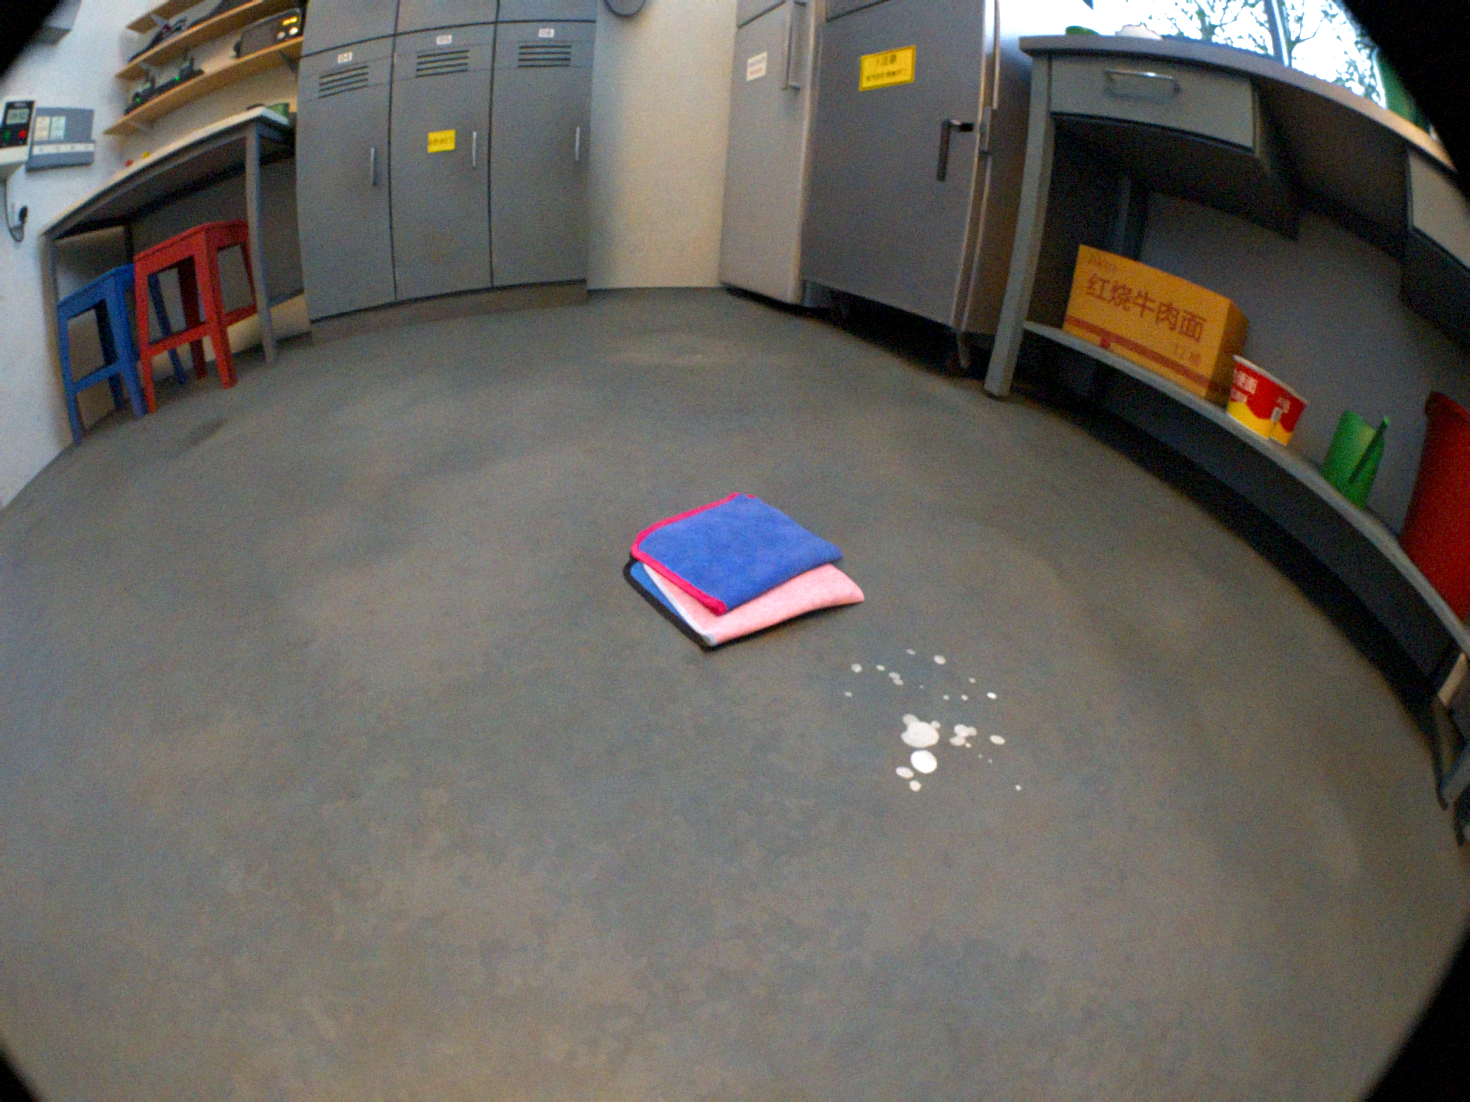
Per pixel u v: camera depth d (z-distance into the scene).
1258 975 0.119
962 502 0.564
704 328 1.232
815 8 0.887
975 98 0.643
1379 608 0.422
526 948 0.192
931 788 0.273
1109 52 0.392
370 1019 0.146
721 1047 0.162
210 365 1.253
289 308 1.399
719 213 1.819
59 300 0.547
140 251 0.921
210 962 0.134
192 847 0.181
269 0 0.535
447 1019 0.156
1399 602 0.363
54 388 0.659
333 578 0.390
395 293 1.253
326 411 0.734
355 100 0.846
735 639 0.368
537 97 1.054
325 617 0.352
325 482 0.529
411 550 0.430
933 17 0.612
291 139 0.899
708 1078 0.150
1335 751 0.234
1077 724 0.307
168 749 0.225
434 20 0.780
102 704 0.230
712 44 1.359
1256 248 0.553
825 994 0.182
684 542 0.428
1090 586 0.445
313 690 0.294
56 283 0.507
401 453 0.592
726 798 0.268
